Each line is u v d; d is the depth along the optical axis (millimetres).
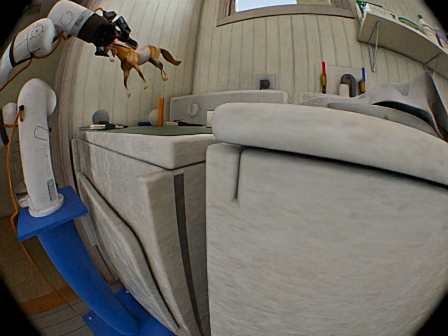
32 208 148
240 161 89
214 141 185
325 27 545
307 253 75
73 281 199
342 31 501
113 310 291
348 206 61
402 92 132
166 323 275
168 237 140
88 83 458
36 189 159
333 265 67
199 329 239
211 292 130
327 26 536
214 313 143
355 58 519
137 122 755
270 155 80
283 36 685
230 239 101
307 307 78
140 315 468
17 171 582
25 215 127
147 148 148
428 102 87
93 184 342
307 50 645
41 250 484
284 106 60
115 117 634
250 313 110
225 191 96
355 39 477
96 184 316
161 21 659
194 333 220
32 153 147
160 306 240
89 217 412
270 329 103
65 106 383
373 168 60
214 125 76
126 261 220
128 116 699
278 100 583
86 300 218
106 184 255
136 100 716
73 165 467
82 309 319
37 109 139
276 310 94
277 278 88
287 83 750
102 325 296
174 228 147
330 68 606
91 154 301
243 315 116
